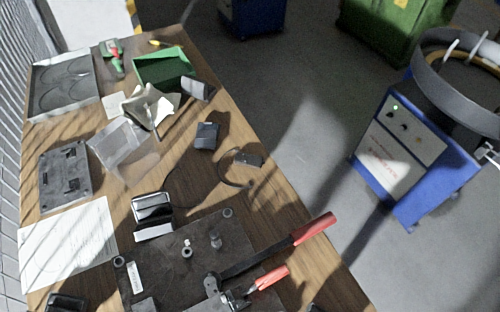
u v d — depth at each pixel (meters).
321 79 2.156
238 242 0.520
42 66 0.866
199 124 0.707
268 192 0.605
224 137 0.701
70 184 0.574
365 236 1.354
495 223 1.403
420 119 1.069
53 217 0.540
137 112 0.708
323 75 2.191
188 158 0.654
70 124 0.708
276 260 0.512
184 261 0.492
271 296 0.461
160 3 2.937
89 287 0.460
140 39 0.987
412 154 1.167
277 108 1.923
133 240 0.523
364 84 2.142
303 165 1.619
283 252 0.523
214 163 0.648
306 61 2.306
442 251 1.304
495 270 1.228
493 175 1.621
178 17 2.727
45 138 0.674
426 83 0.944
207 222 0.543
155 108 0.700
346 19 2.591
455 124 1.021
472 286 1.184
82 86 0.807
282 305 0.452
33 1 1.237
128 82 0.826
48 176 0.591
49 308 0.411
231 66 2.216
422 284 1.201
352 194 1.507
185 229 0.531
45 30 1.356
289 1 3.073
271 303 0.453
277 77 2.149
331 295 0.474
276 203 0.588
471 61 1.147
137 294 0.450
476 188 1.554
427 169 1.118
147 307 0.410
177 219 0.556
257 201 0.590
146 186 0.601
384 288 1.192
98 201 0.571
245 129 0.722
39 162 0.614
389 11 2.128
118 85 0.816
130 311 0.432
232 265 0.492
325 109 1.936
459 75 1.075
